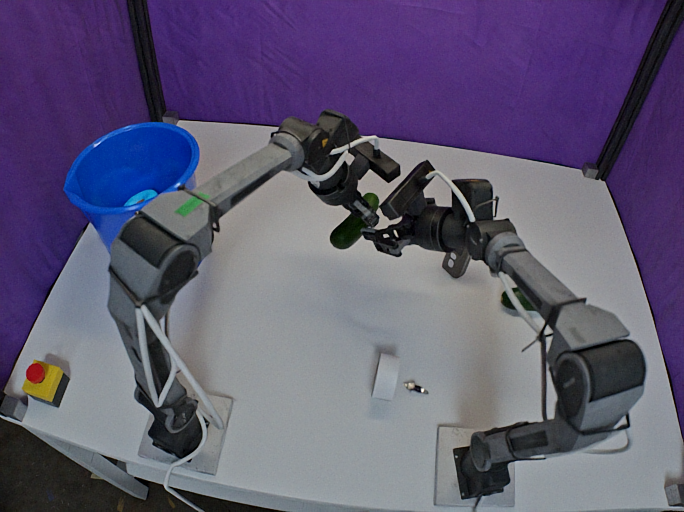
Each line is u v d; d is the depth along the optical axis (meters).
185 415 0.637
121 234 0.478
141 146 0.928
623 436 0.755
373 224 0.824
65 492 1.359
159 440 0.647
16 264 0.796
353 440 0.762
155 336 0.516
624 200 1.160
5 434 1.465
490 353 0.884
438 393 0.825
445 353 0.882
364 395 0.819
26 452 1.433
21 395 0.754
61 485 1.374
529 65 1.085
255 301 0.944
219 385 0.817
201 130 1.331
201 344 0.871
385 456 0.744
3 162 0.715
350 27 1.092
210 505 1.407
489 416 0.795
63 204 0.952
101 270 0.973
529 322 0.486
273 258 1.021
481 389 0.832
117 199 0.968
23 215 0.803
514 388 0.833
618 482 0.693
